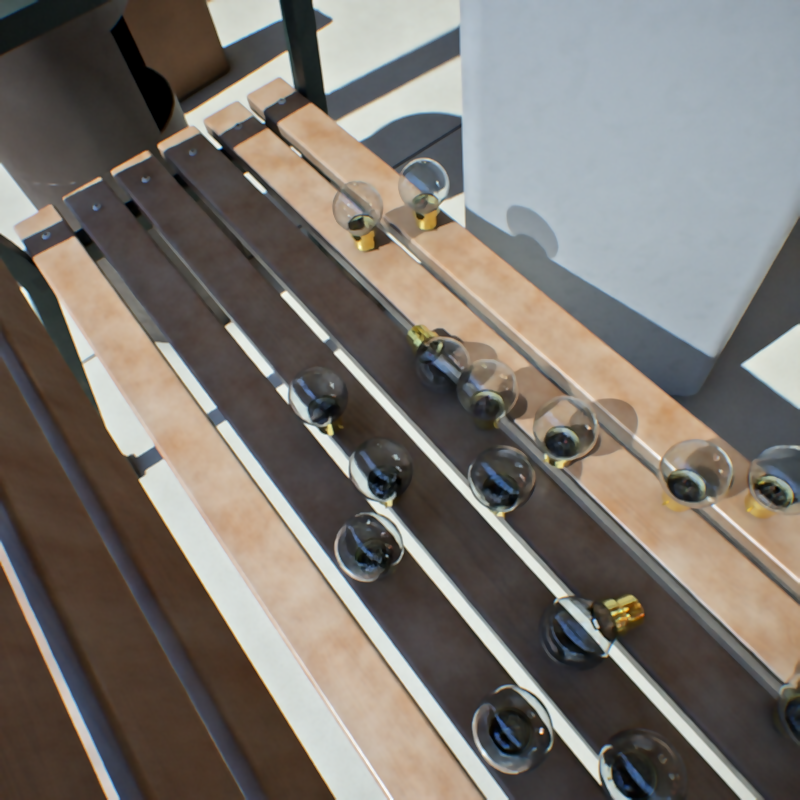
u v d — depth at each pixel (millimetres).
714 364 924
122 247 680
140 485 429
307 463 537
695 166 642
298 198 686
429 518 503
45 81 734
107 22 746
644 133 623
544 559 479
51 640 269
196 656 328
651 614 452
